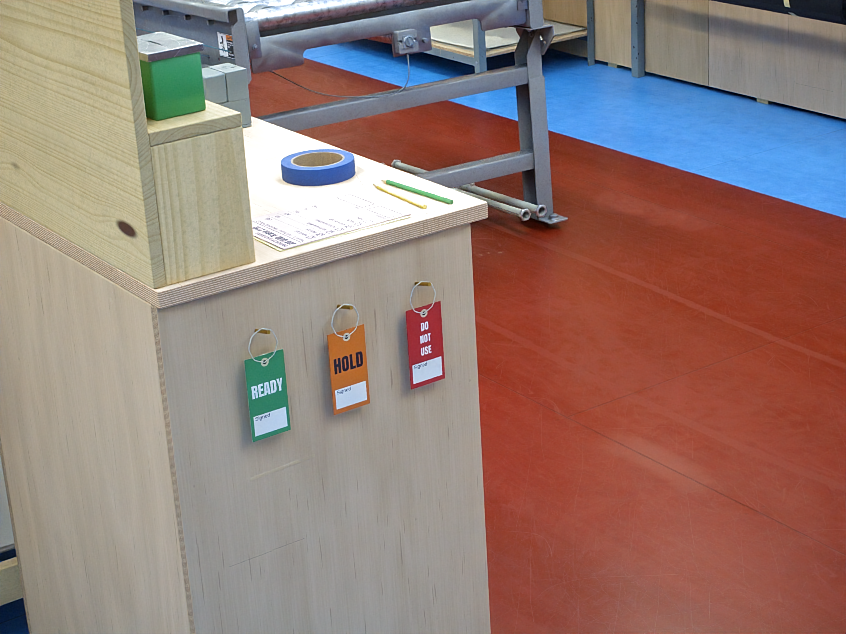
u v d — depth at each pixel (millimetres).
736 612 3212
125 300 2304
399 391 2493
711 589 3293
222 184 2232
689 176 5740
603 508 3619
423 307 2457
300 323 2361
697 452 3837
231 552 2398
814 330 4450
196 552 2364
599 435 3946
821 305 4607
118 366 2385
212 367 2299
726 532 3495
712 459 3801
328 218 2441
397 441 2516
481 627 2716
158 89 2190
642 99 6699
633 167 5870
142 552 2492
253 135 2887
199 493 2341
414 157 6133
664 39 6889
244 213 2263
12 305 2687
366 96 4957
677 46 6837
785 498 3615
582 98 6765
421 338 2470
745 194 5527
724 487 3676
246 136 2883
